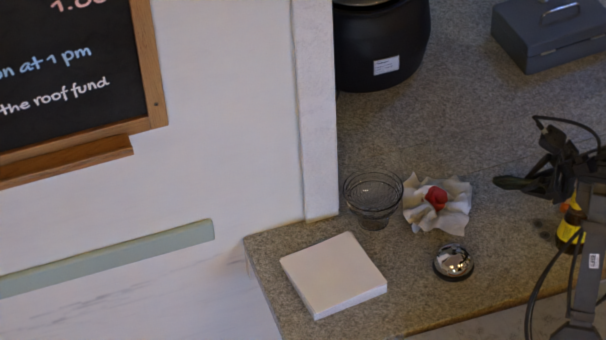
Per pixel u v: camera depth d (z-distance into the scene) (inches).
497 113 116.34
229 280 110.22
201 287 109.62
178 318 111.35
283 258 103.64
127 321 109.39
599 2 121.54
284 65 95.92
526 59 118.46
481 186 109.93
